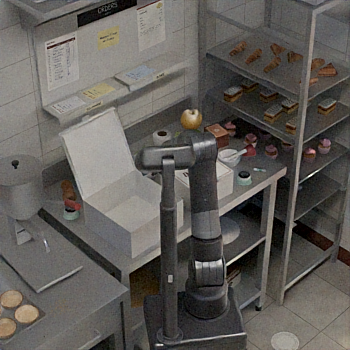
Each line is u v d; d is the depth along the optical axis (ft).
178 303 8.800
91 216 9.314
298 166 10.675
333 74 10.731
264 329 11.980
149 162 6.892
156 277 10.518
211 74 11.693
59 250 9.043
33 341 7.985
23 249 9.055
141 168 6.947
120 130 9.601
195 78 11.462
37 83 9.312
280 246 13.578
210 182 8.032
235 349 8.508
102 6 9.412
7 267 8.912
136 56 10.258
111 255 9.089
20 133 9.483
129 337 9.840
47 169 10.002
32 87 9.284
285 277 12.021
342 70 10.901
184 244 11.100
